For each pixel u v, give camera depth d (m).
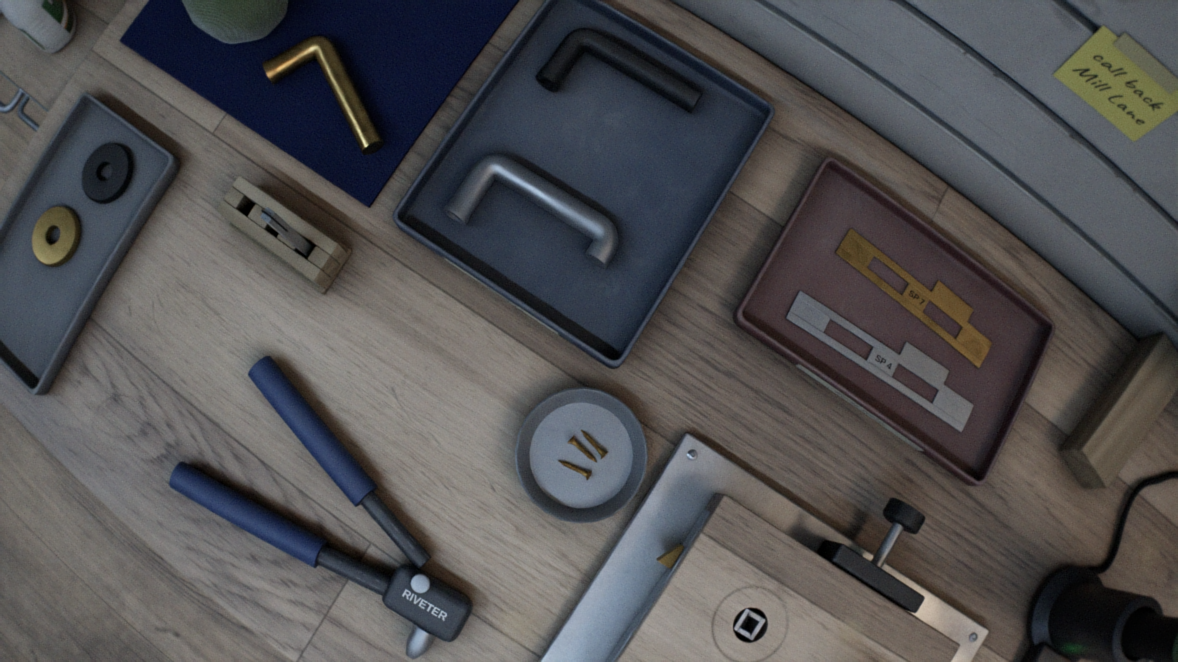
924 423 0.639
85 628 1.439
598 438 0.639
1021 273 0.661
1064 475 0.636
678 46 0.664
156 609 1.448
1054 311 0.656
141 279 0.660
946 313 0.650
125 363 0.650
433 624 0.599
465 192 0.644
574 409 0.642
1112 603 0.525
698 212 0.663
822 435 0.642
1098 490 0.634
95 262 0.658
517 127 0.672
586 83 0.678
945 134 0.620
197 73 0.682
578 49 0.664
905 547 0.629
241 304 0.657
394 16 0.687
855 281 0.655
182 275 0.661
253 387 0.648
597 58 0.681
